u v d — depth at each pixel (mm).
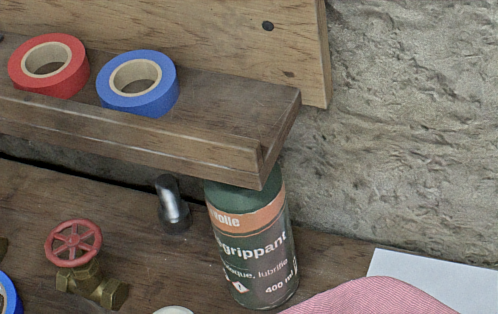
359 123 890
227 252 877
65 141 780
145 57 804
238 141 732
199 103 794
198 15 782
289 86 809
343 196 975
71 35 823
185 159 754
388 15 812
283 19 761
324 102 811
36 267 966
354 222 990
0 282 924
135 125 744
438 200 935
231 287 922
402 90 852
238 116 784
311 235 996
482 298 942
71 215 1012
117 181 1054
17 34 852
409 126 881
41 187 1038
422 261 973
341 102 881
